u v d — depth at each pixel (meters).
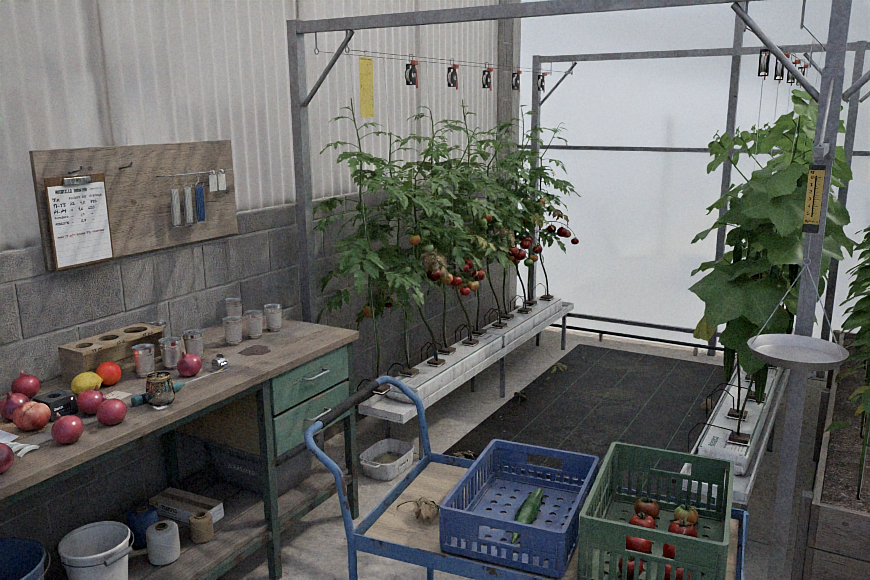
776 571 2.588
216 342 2.932
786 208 2.668
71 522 2.710
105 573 2.293
